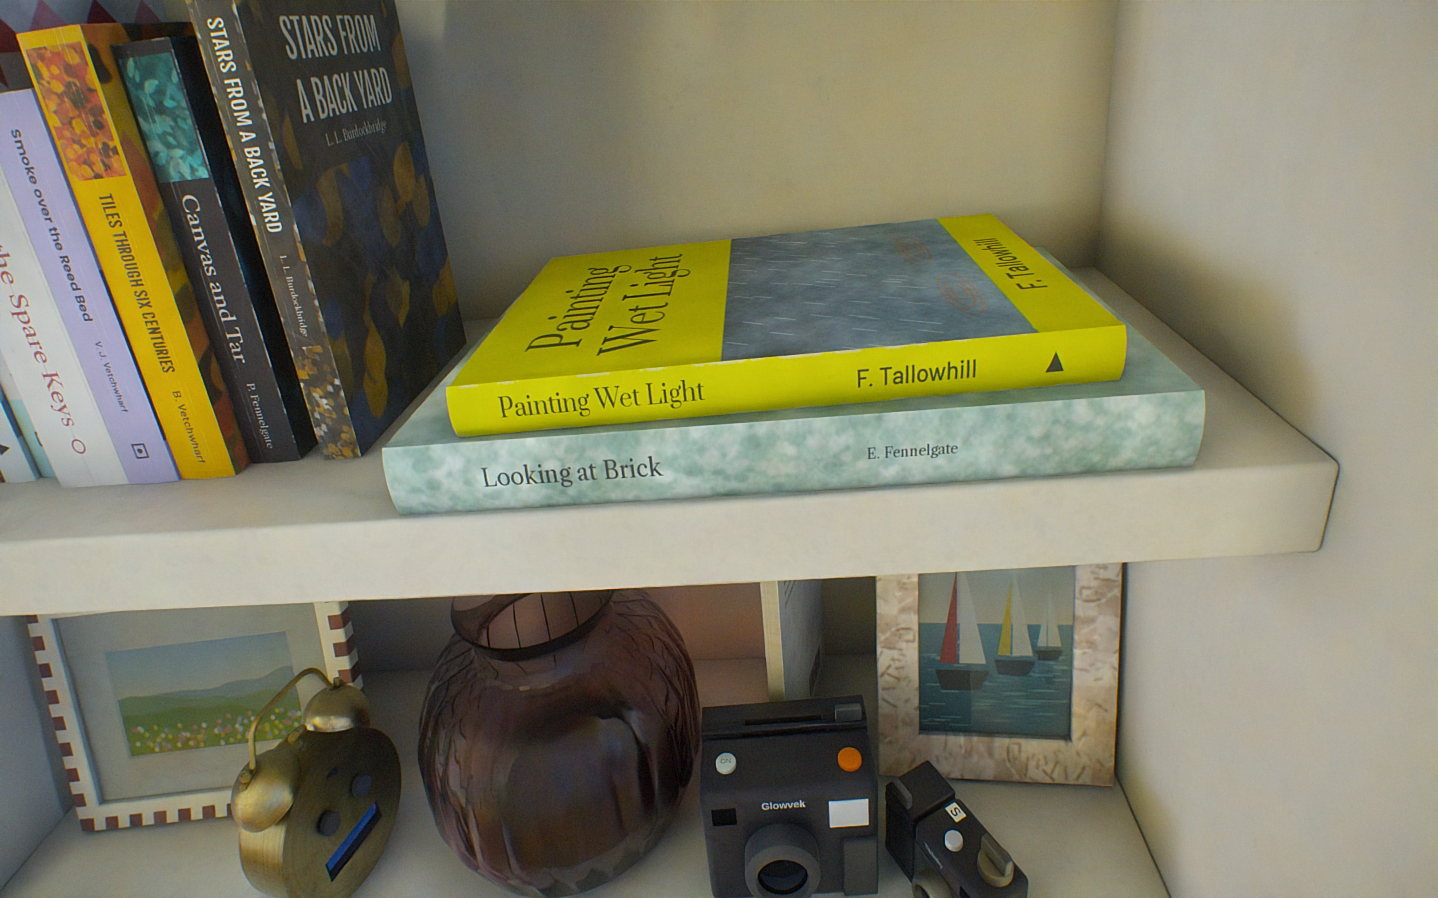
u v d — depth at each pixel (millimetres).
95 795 668
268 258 414
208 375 436
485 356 403
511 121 604
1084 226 604
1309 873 380
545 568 393
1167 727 528
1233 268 421
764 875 528
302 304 422
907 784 563
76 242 403
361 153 473
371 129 486
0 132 384
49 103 379
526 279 651
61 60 370
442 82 597
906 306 399
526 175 619
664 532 380
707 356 371
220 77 380
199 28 372
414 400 524
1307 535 357
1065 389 356
